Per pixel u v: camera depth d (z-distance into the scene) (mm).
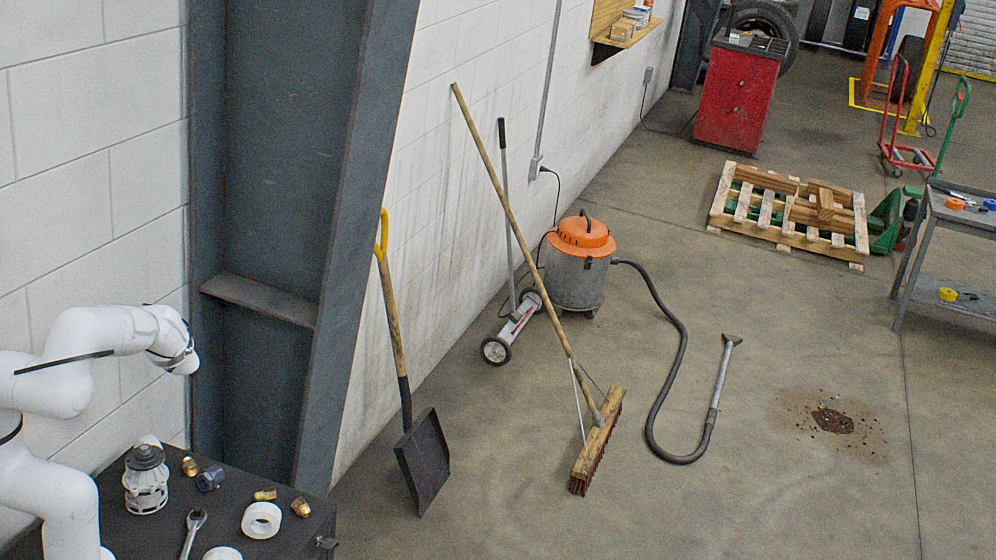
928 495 3528
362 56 1630
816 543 3184
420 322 3520
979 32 11225
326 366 1979
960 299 4762
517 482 3247
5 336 1513
